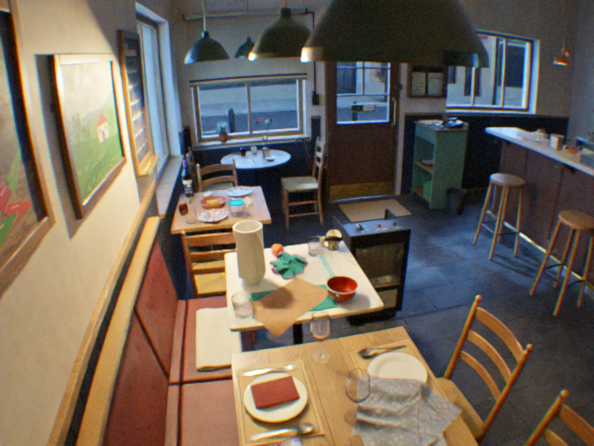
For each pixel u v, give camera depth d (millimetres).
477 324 2588
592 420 1675
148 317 1558
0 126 631
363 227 2444
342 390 1238
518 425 1749
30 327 707
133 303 1311
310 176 4470
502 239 3762
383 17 447
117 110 1526
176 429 1380
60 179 967
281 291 1784
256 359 1387
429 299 2909
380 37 446
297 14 3845
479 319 1458
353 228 2460
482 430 1329
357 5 467
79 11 1074
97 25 1277
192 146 4226
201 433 1364
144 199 2018
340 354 1402
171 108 3593
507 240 3737
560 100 4937
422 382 1215
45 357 747
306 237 3953
